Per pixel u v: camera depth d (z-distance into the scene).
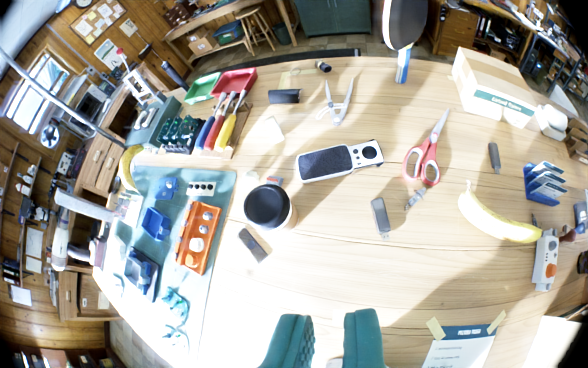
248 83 0.499
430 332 0.194
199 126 0.517
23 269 0.519
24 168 0.671
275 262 0.323
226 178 0.422
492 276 0.182
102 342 1.228
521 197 0.195
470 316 0.174
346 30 1.776
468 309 0.181
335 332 0.247
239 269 0.338
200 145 0.439
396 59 0.406
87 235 1.434
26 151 0.679
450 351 0.161
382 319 0.233
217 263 0.356
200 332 0.305
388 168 0.320
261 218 0.246
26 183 0.704
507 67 0.203
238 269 0.338
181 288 0.356
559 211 0.122
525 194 0.191
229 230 0.374
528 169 0.191
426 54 1.427
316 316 0.268
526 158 0.206
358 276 0.273
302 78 0.472
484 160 0.254
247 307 0.305
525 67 0.756
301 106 0.434
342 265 0.288
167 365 1.073
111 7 1.078
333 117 0.385
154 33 1.862
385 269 0.263
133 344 1.244
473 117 0.287
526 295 0.123
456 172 0.271
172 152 0.519
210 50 2.364
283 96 0.421
